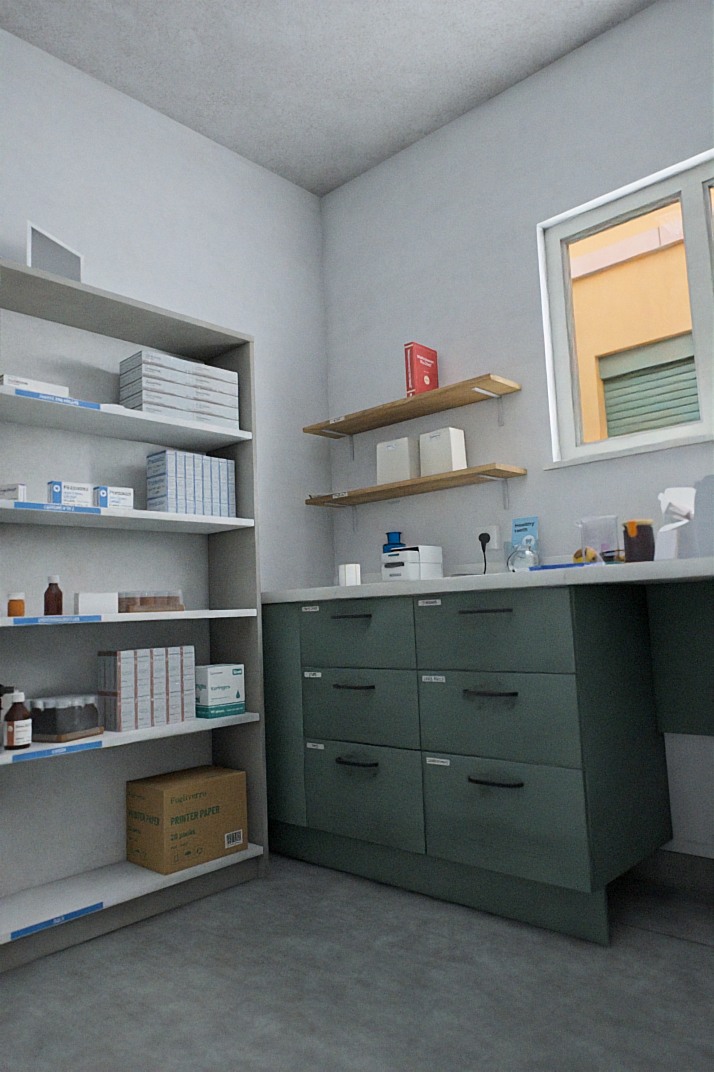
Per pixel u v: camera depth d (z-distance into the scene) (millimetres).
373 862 2317
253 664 2466
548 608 1889
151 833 2210
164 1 2253
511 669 1953
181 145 2802
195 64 2514
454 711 2068
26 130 2354
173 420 2306
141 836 2247
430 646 2136
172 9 2284
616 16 2387
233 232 2948
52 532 2257
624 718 2006
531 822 1891
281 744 2544
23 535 2191
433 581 2115
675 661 2137
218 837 2293
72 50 2430
